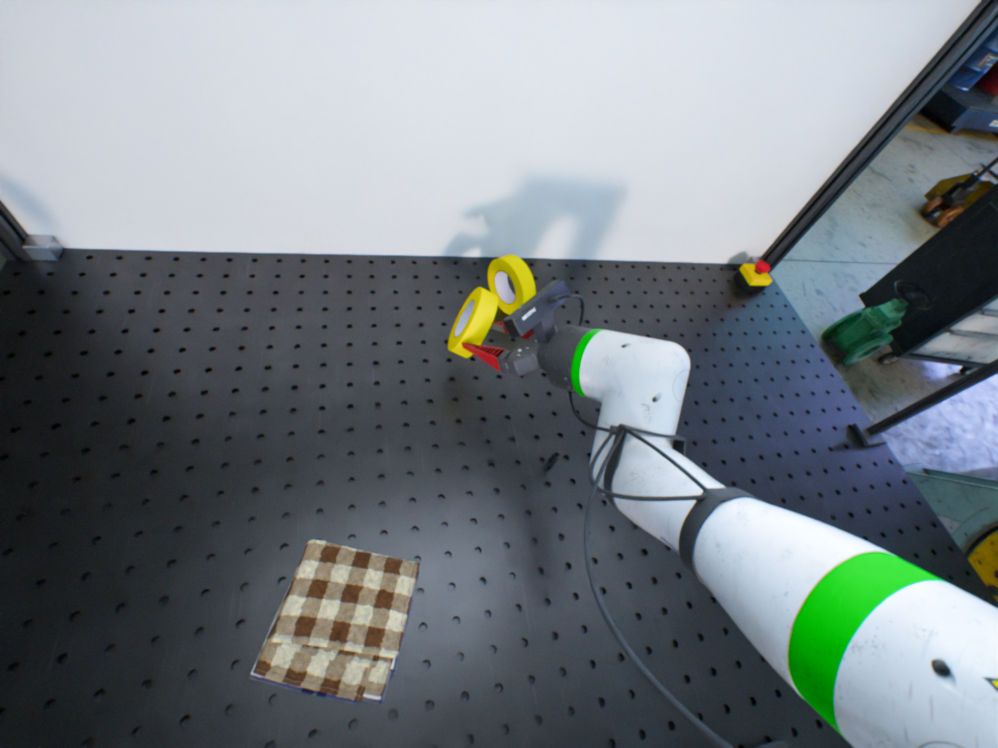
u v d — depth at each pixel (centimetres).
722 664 77.5
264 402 86.4
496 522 83.0
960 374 275.8
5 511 68.7
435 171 98.2
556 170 103.9
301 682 63.7
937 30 94.0
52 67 71.2
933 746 23.8
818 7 85.7
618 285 126.6
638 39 84.0
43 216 90.0
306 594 68.8
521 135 95.2
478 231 114.1
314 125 85.5
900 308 229.7
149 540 70.2
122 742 57.8
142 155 84.1
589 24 80.4
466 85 84.9
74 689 59.6
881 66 98.1
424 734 64.2
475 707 67.1
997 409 264.4
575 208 114.0
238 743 59.9
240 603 68.2
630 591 81.1
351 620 68.2
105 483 73.3
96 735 57.7
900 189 411.1
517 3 75.8
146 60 72.7
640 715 70.9
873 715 26.6
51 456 74.0
